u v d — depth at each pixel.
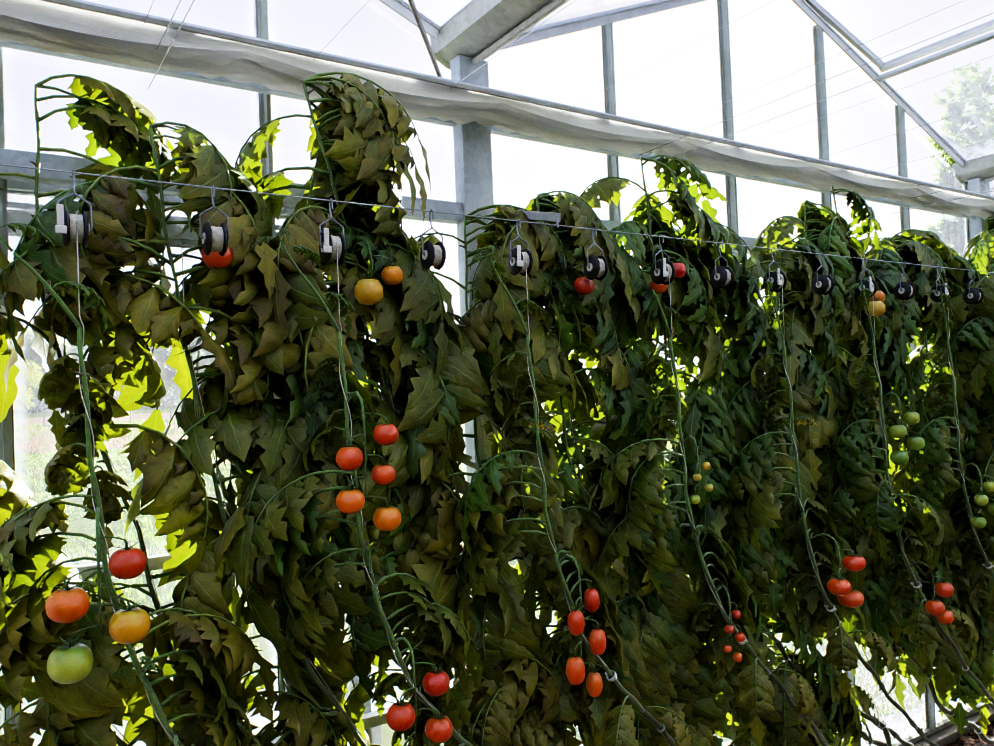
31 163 1.853
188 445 1.747
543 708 2.184
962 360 3.460
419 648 1.965
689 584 2.780
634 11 2.985
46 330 1.670
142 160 1.906
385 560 1.996
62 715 1.577
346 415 1.788
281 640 1.828
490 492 2.035
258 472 1.856
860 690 3.031
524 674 2.200
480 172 2.515
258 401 1.825
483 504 1.978
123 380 1.896
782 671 2.820
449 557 2.043
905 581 3.153
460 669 2.006
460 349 2.118
